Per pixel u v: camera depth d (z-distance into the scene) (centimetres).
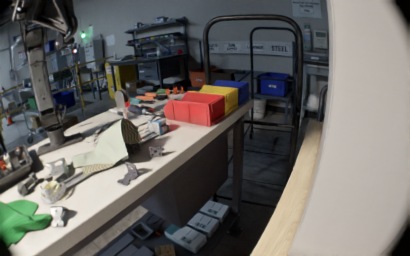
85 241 35.1
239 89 81.2
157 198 79.6
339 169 20.6
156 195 79.0
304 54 246.5
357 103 17.2
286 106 253.8
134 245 95.5
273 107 317.5
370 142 17.3
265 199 149.9
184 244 92.6
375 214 18.5
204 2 310.7
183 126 68.8
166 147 56.5
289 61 276.0
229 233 123.0
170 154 53.0
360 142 18.1
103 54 522.3
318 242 25.5
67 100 208.8
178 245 96.5
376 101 15.6
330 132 20.1
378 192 17.8
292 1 235.1
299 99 93.3
